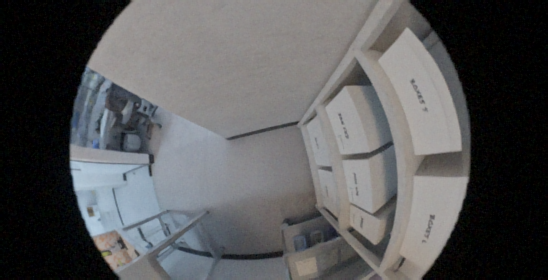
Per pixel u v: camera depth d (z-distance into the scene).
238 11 0.106
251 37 0.181
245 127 0.842
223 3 0.079
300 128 0.993
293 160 1.057
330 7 0.095
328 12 0.110
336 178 0.527
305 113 0.779
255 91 0.422
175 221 0.984
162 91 0.227
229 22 0.127
